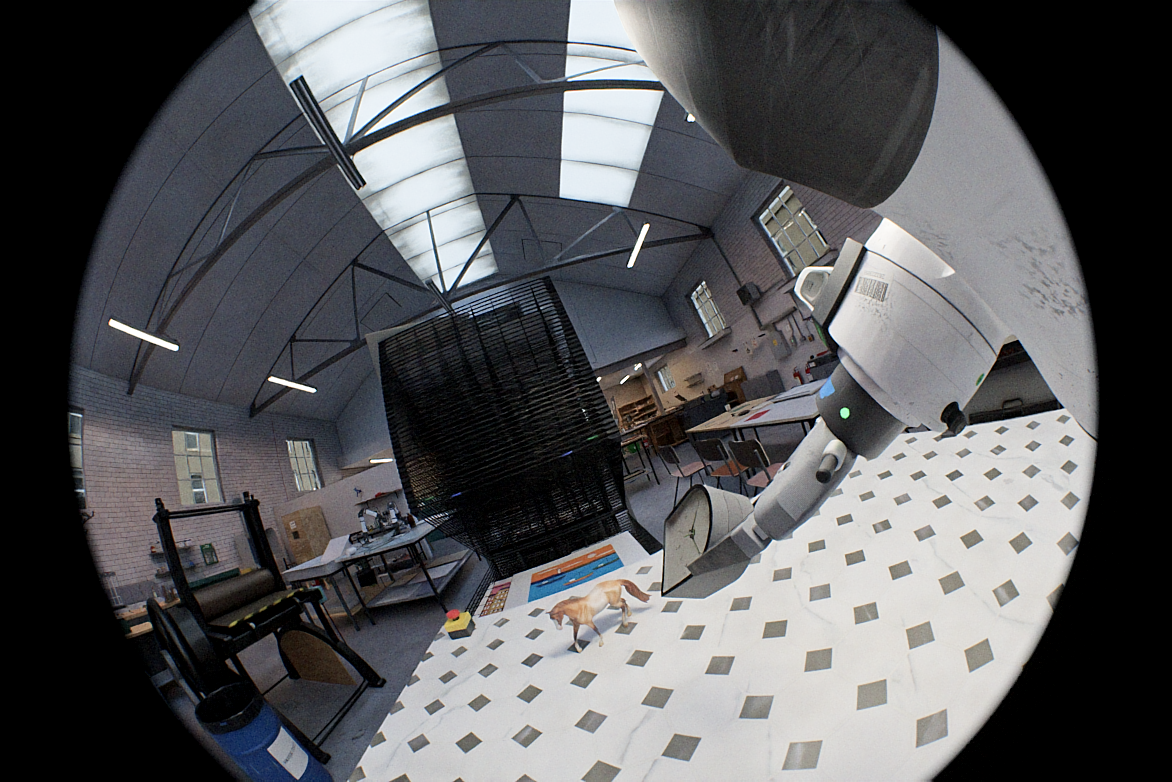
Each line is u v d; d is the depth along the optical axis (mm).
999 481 173
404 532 2918
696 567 199
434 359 1458
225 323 3053
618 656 449
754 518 124
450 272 8621
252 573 1023
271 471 4937
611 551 1502
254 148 1578
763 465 1672
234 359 3662
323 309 5578
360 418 8750
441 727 297
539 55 2585
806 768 82
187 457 2389
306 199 3299
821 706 157
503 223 7174
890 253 68
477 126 4035
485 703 372
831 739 101
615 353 9374
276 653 1339
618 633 526
